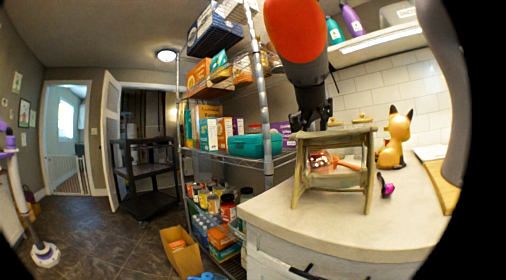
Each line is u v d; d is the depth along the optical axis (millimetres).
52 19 639
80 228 813
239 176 1219
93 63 1898
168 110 4115
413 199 78
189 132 1116
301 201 264
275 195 321
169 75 2924
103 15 1030
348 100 541
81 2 710
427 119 189
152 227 1248
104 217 1214
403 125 207
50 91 1637
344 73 548
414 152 229
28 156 842
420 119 225
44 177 1143
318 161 334
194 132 1045
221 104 1450
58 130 2030
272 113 950
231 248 738
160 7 1198
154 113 3954
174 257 608
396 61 309
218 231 776
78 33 1098
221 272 680
